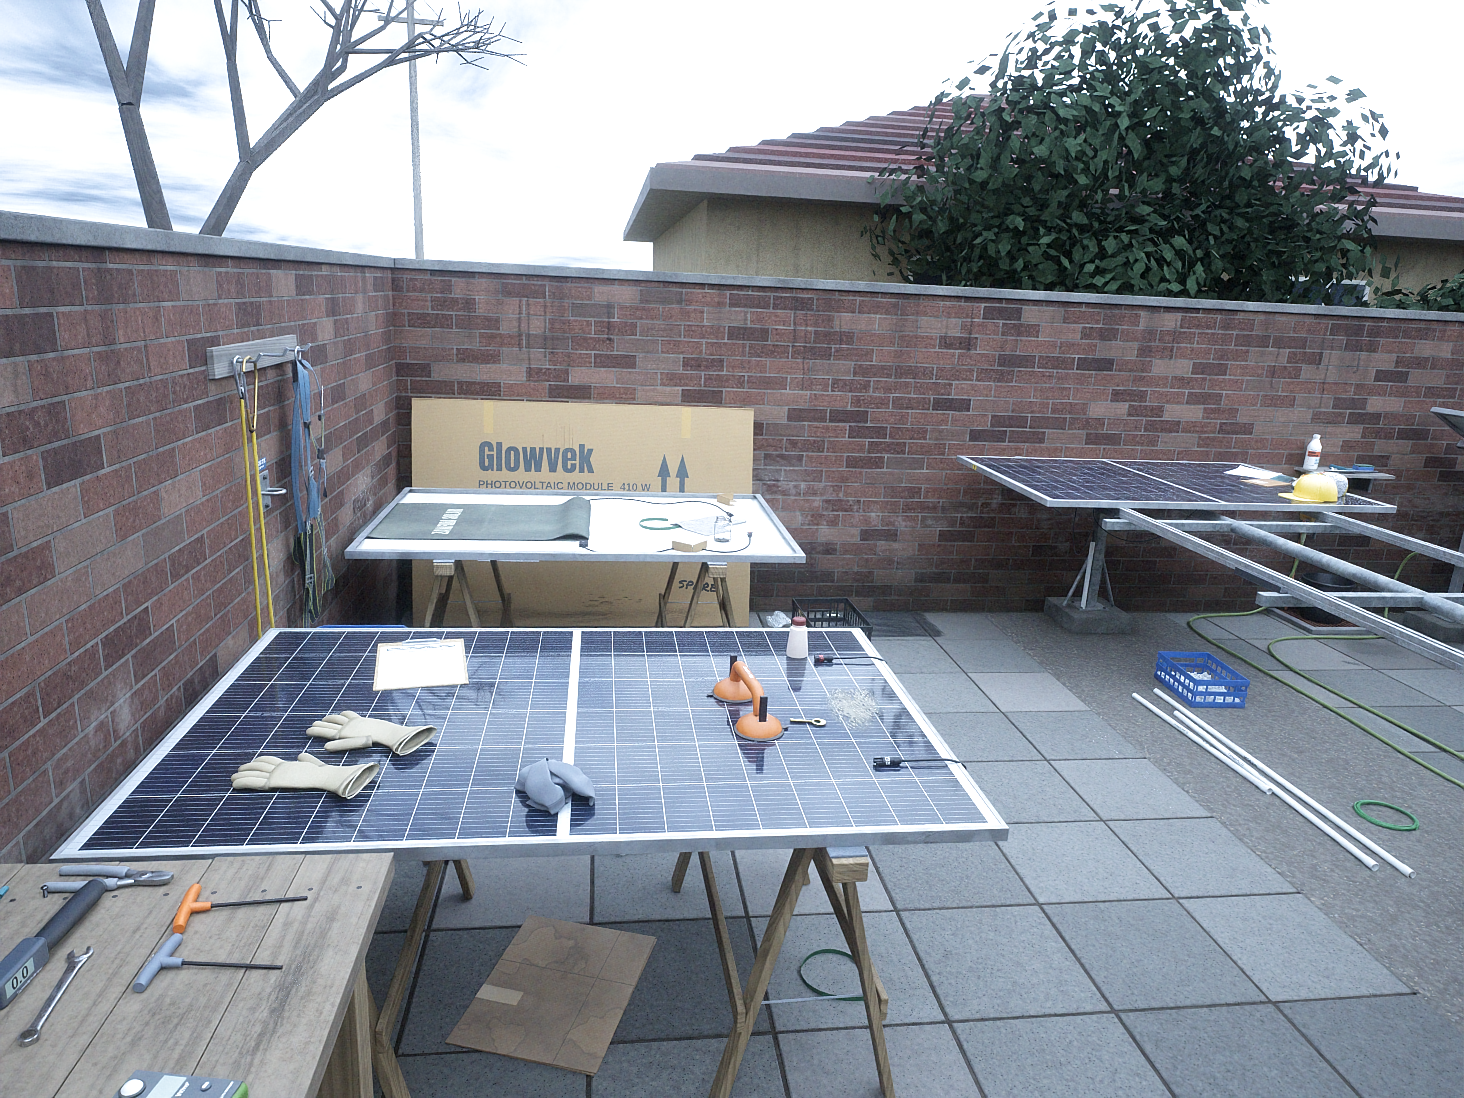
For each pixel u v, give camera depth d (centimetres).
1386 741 416.3
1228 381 549.7
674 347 503.1
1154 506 427.9
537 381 498.5
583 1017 238.1
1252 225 728.7
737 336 505.9
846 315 510.6
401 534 379.9
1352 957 276.4
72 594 190.5
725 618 477.1
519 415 492.7
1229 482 487.3
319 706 223.9
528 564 499.5
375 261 433.7
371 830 175.3
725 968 219.7
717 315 501.6
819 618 502.9
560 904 282.4
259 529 295.0
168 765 194.4
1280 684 478.0
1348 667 506.6
